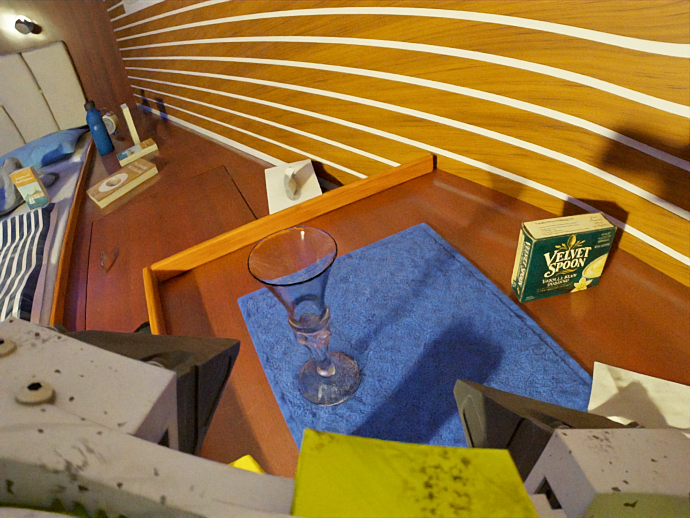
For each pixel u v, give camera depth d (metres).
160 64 1.416
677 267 0.403
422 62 0.574
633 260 0.450
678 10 0.289
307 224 0.592
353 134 0.794
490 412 0.106
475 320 0.414
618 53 0.351
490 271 0.473
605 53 0.364
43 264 0.874
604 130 0.420
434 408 0.343
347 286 0.477
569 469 0.064
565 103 0.442
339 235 0.562
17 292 0.719
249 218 0.920
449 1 0.476
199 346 0.104
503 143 0.550
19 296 0.710
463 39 0.499
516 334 0.392
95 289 0.786
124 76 1.924
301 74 0.807
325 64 0.736
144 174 1.169
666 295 0.396
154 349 0.086
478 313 0.421
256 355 0.417
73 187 1.278
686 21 0.288
